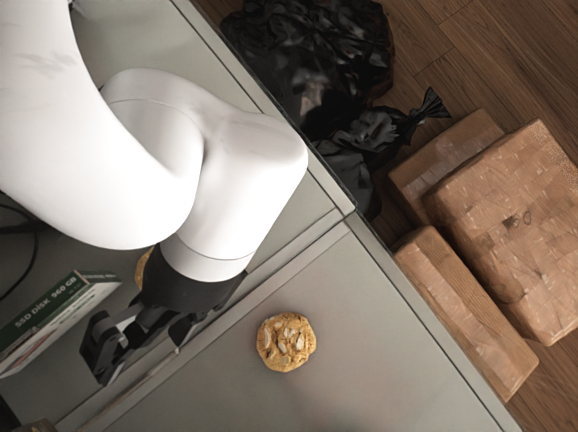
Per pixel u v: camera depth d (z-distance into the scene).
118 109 0.371
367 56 1.565
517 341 1.360
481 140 1.672
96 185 0.318
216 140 0.406
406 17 1.901
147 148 0.347
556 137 1.887
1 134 0.292
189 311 0.475
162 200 0.340
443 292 1.348
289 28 1.442
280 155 0.412
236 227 0.425
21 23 0.288
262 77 1.432
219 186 0.407
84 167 0.309
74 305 0.572
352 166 1.400
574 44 1.994
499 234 1.355
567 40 1.993
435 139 1.648
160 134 0.361
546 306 1.340
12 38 0.286
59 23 0.298
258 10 1.562
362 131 1.440
